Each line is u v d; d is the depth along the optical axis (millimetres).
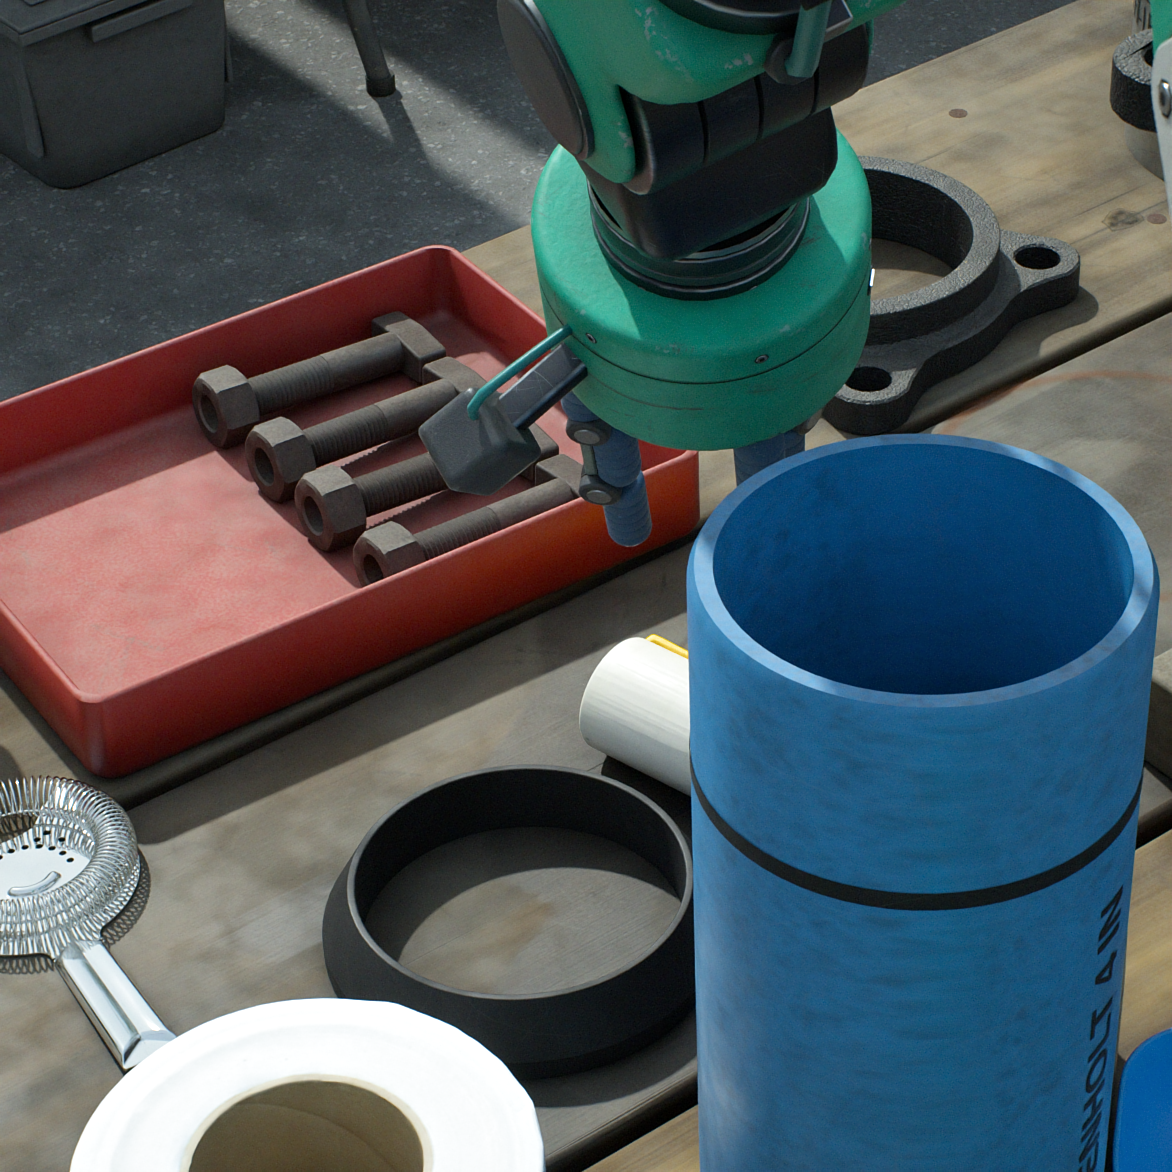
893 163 1544
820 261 900
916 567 875
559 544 1326
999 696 763
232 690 1263
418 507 1389
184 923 1190
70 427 1423
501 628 1337
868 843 789
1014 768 774
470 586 1309
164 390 1442
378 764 1259
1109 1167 1075
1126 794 814
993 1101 848
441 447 921
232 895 1201
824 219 906
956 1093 843
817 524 859
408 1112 1036
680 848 1168
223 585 1349
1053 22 1740
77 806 1223
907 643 892
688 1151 1088
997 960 814
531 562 1322
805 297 895
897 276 1536
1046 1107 861
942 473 854
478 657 1311
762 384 910
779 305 895
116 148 3236
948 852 787
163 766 1263
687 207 852
